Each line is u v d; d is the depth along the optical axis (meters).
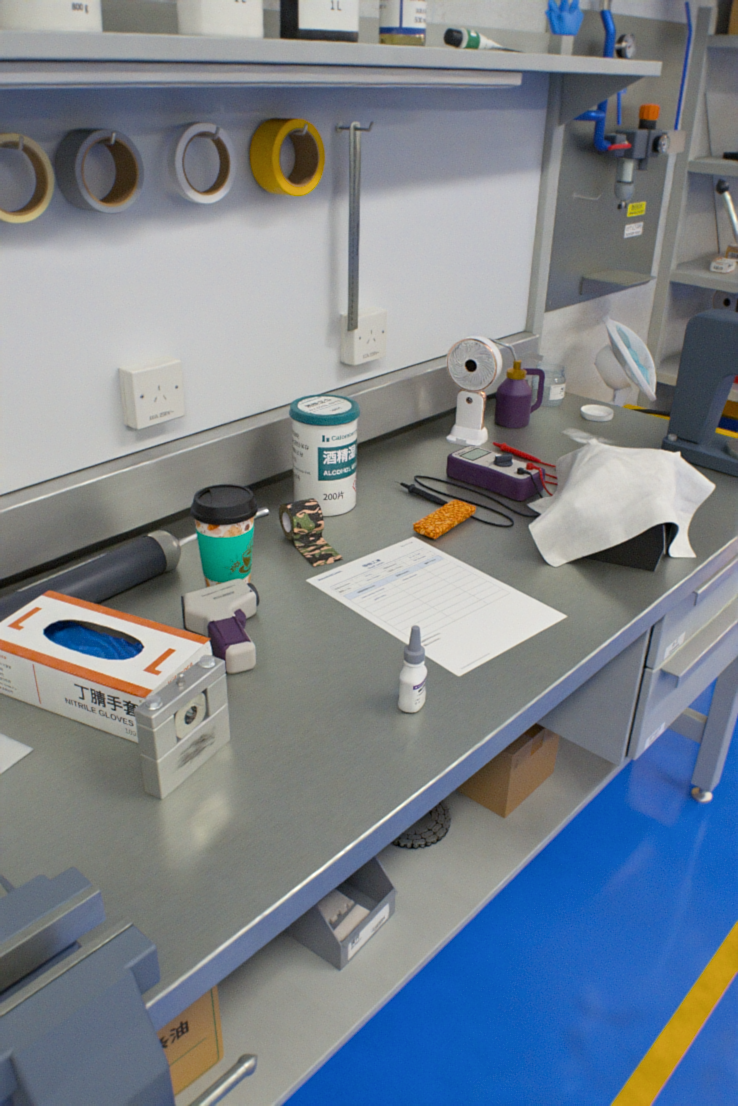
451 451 1.727
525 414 1.837
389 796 0.912
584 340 2.286
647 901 1.855
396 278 1.648
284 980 1.440
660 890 1.881
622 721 1.512
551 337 2.162
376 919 1.507
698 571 1.348
